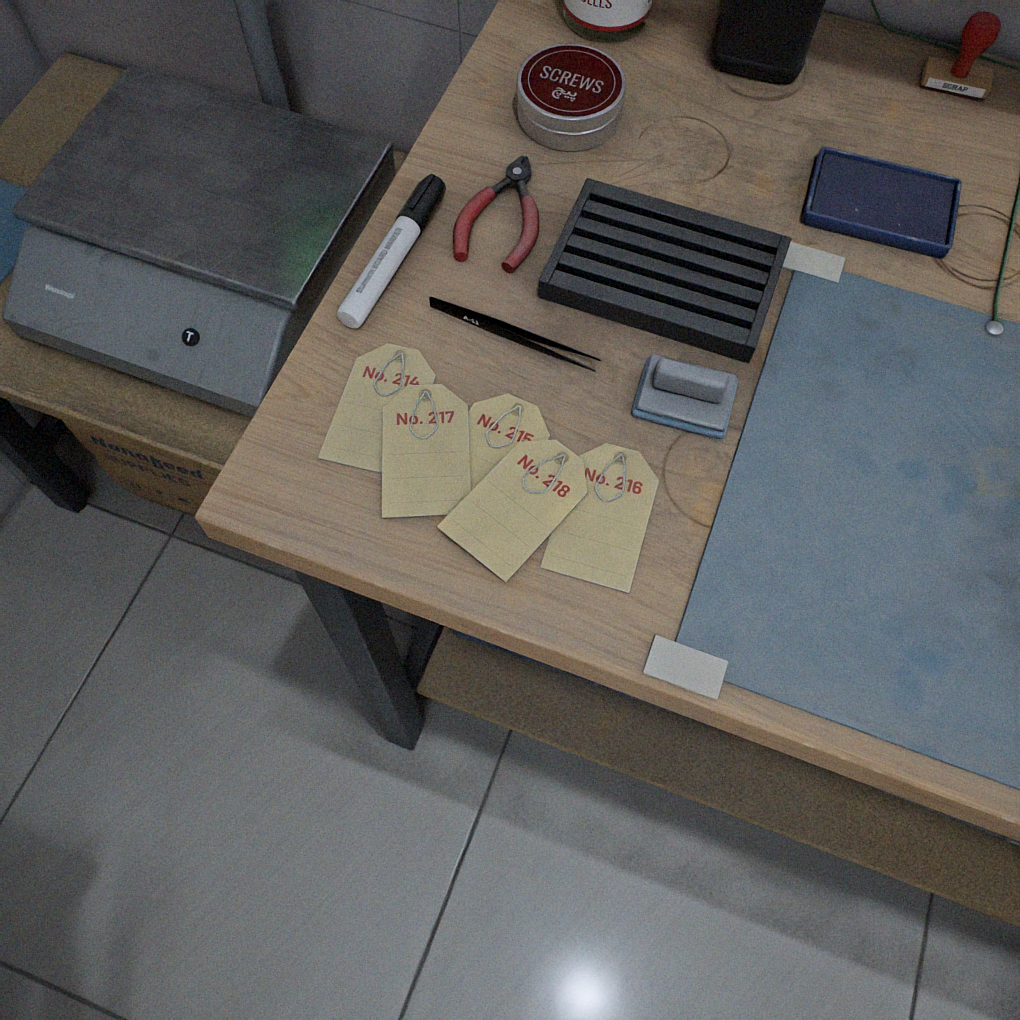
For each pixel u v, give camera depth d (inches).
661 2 30.58
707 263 24.92
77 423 37.64
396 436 23.18
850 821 42.48
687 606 21.39
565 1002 45.76
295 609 54.37
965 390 24.05
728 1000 45.90
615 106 26.81
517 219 26.47
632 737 43.99
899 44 29.86
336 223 36.24
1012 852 42.00
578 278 24.64
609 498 22.61
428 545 22.06
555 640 21.09
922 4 29.41
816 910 47.73
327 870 48.23
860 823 42.45
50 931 46.81
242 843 48.74
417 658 46.32
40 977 45.91
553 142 27.38
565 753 50.99
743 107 28.53
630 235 25.30
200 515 22.32
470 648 45.77
